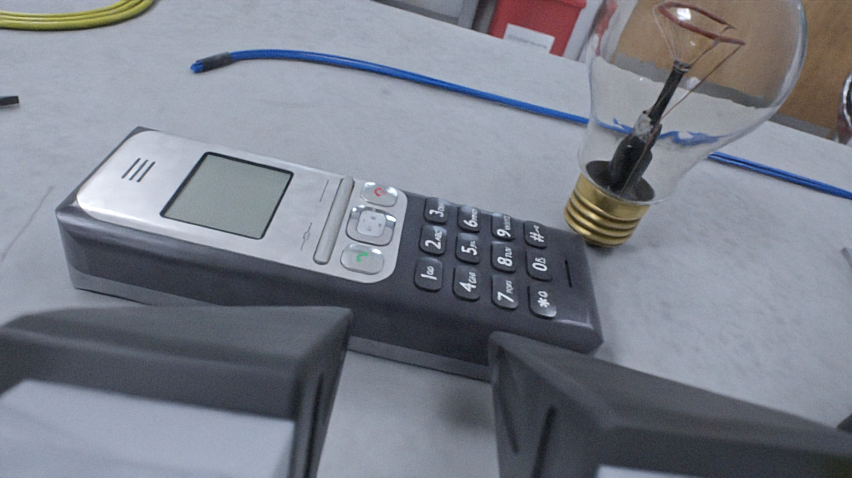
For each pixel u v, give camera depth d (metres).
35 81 0.210
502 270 0.151
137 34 0.255
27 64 0.218
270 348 0.052
